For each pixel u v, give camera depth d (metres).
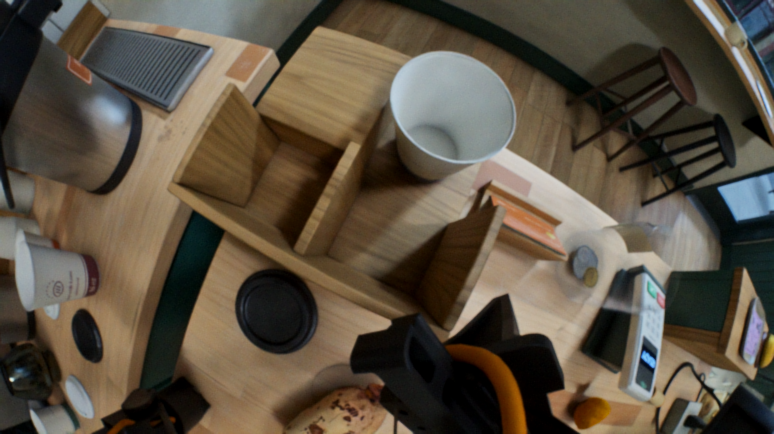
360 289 0.161
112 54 0.307
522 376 0.070
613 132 1.325
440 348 0.069
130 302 0.265
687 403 0.212
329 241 0.247
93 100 0.194
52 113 0.135
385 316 0.151
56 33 0.223
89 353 0.236
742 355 0.106
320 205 0.179
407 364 0.055
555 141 1.295
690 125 0.866
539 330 0.275
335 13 1.378
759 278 0.670
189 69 0.299
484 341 0.116
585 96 1.167
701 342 0.170
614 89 1.123
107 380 0.241
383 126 0.264
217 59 0.315
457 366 0.071
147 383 0.327
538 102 1.325
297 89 0.222
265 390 0.258
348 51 0.229
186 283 0.395
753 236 0.815
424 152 0.174
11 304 0.175
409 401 0.060
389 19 1.377
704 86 0.616
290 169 0.282
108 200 0.283
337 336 0.271
